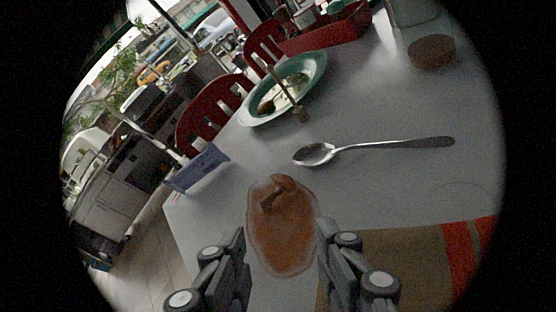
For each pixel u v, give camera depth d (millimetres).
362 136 244
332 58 421
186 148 688
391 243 146
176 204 445
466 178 148
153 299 1470
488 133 152
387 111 243
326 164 251
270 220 249
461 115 180
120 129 2710
